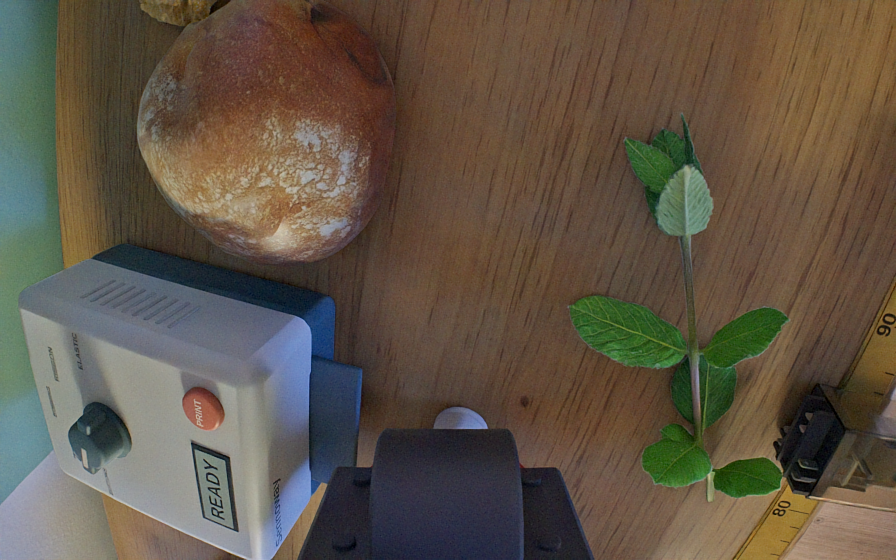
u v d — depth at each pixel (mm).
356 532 131
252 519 202
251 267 249
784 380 205
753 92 174
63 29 232
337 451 235
